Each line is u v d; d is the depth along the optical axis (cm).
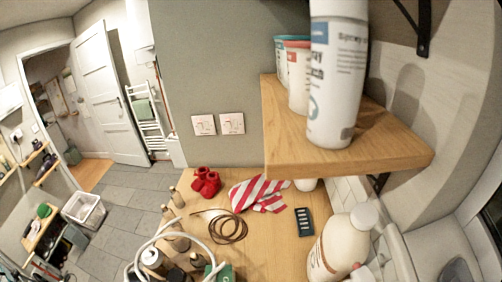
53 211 100.4
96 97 173.2
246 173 73.2
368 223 20.0
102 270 99.9
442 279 8.6
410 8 12.6
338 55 12.3
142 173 215.7
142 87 179.0
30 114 94.1
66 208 132.9
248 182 65.4
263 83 42.2
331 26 11.3
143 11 106.9
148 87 168.4
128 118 181.3
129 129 191.2
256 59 51.0
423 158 14.7
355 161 15.9
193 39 48.5
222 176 73.0
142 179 205.5
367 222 20.2
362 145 17.7
